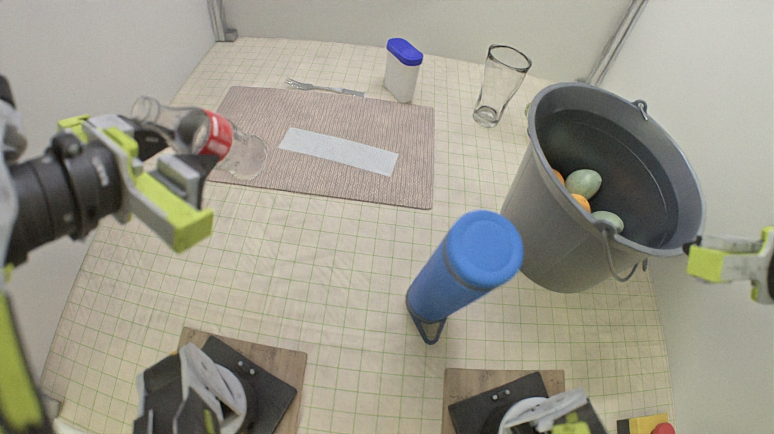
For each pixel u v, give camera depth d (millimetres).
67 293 432
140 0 495
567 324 529
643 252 347
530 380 448
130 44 507
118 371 396
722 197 442
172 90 690
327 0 767
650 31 630
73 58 381
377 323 501
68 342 397
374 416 428
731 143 425
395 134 701
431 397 451
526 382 446
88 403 359
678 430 429
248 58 801
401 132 706
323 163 640
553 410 305
